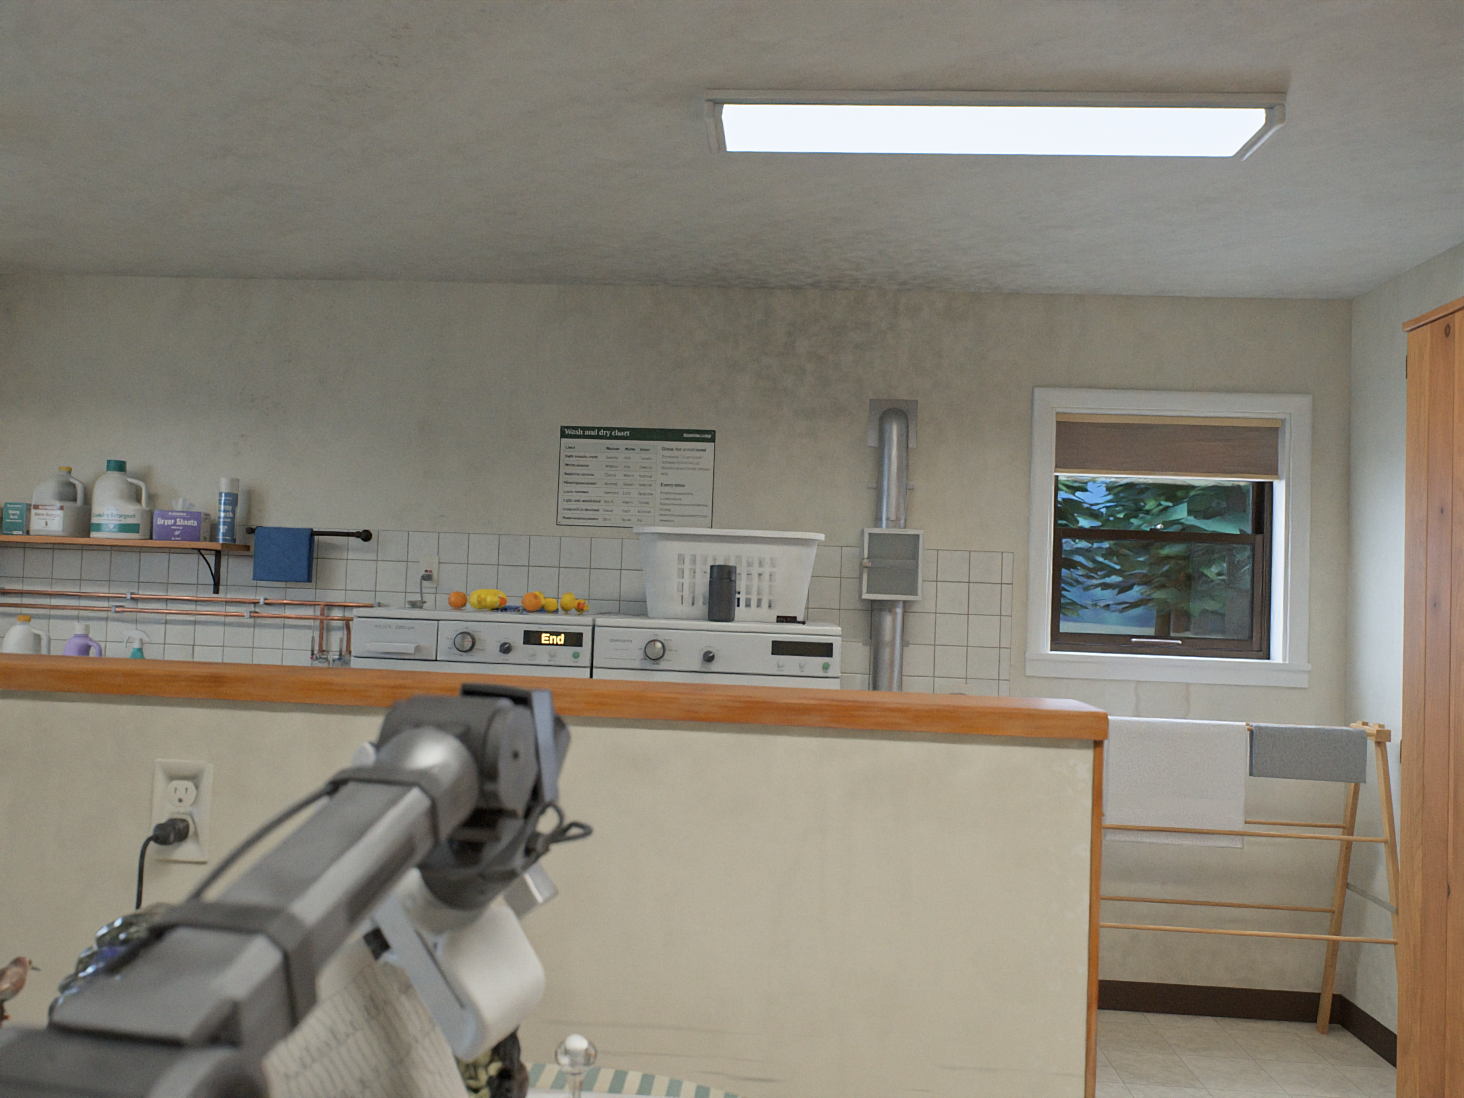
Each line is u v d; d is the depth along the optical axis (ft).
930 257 11.097
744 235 10.636
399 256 11.757
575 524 12.476
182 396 12.856
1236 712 11.918
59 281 13.014
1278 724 11.044
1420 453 7.899
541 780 2.088
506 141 8.597
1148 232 10.115
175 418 12.851
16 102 8.221
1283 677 11.862
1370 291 11.635
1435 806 7.565
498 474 12.568
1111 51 6.849
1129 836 10.636
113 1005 1.140
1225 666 11.869
